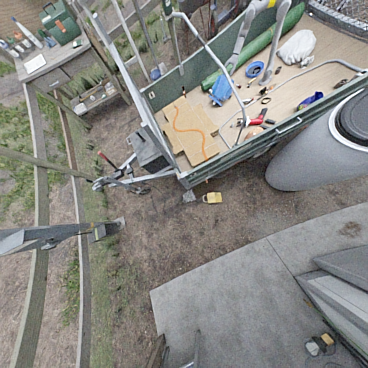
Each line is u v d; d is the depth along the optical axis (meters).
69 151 2.166
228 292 1.440
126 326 1.608
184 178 1.068
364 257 1.181
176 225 1.780
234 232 1.583
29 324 1.131
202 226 1.692
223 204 1.703
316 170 0.970
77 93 3.060
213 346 1.373
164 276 1.641
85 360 1.322
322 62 1.340
